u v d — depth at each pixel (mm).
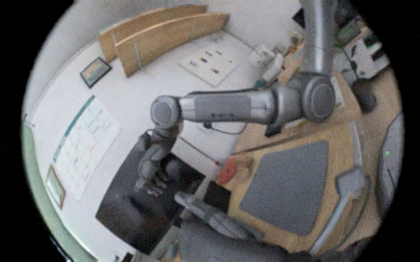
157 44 590
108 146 452
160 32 515
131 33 533
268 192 227
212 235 84
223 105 207
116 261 213
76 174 318
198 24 733
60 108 321
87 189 332
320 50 116
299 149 220
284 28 738
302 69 183
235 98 201
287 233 116
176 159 404
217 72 814
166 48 705
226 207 313
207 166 605
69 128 350
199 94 217
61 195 198
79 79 429
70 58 354
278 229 137
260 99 194
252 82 930
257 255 54
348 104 123
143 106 579
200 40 915
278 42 840
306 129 234
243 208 258
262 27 872
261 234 147
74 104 393
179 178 390
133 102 564
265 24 820
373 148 216
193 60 781
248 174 357
